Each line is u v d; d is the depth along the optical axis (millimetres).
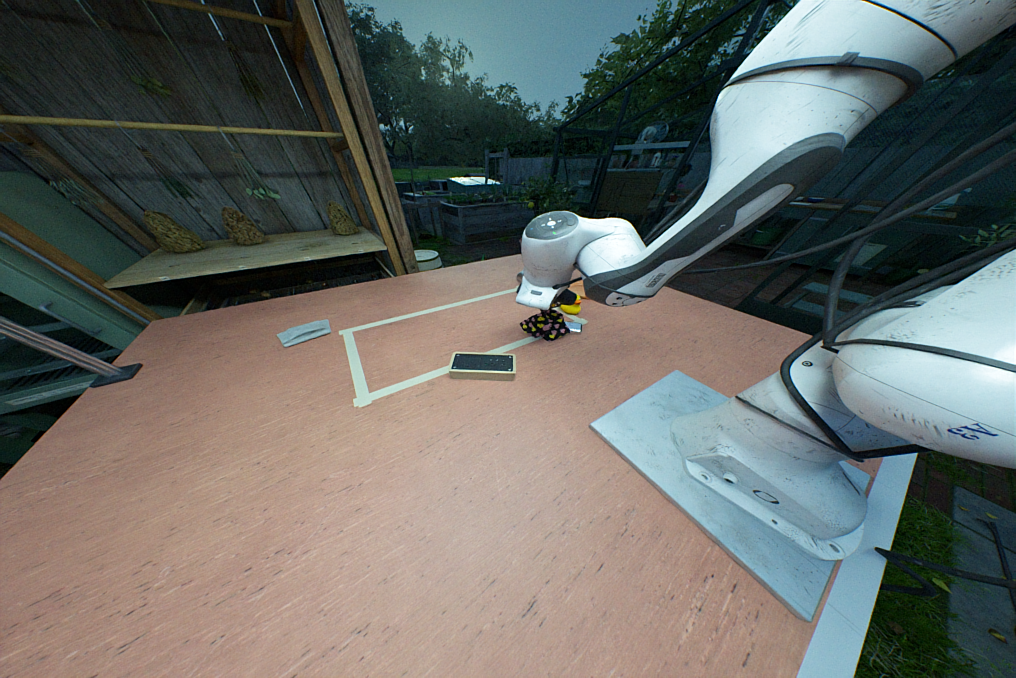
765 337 692
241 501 352
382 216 991
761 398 294
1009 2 122
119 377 542
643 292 307
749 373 571
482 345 658
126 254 991
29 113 757
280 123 1025
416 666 236
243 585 281
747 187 192
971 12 125
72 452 411
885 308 225
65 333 1085
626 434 425
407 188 6474
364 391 523
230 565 295
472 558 301
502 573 290
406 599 273
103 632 253
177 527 326
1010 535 860
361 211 1354
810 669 237
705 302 868
